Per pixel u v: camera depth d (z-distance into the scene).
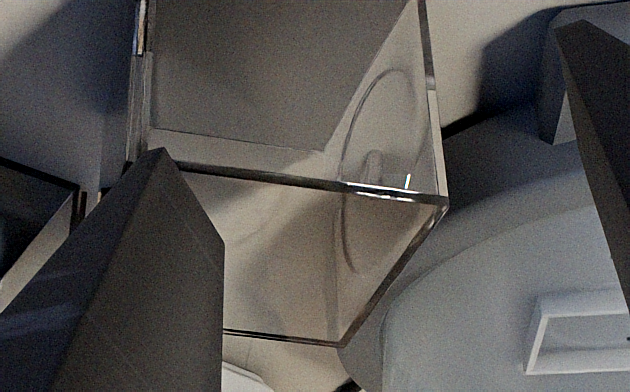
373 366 0.404
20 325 0.058
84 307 0.056
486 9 0.289
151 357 0.062
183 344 0.066
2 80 0.326
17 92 0.331
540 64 0.306
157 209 0.064
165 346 0.064
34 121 0.343
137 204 0.062
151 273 0.063
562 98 0.285
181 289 0.066
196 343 0.067
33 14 0.301
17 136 0.351
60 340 0.055
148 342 0.062
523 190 0.303
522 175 0.304
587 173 0.060
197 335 0.068
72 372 0.054
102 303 0.058
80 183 0.372
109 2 0.295
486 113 0.327
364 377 0.413
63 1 0.296
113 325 0.058
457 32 0.297
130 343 0.060
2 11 0.300
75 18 0.301
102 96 0.330
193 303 0.068
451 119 0.330
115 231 0.061
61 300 0.058
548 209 0.307
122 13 0.298
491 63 0.307
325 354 0.478
